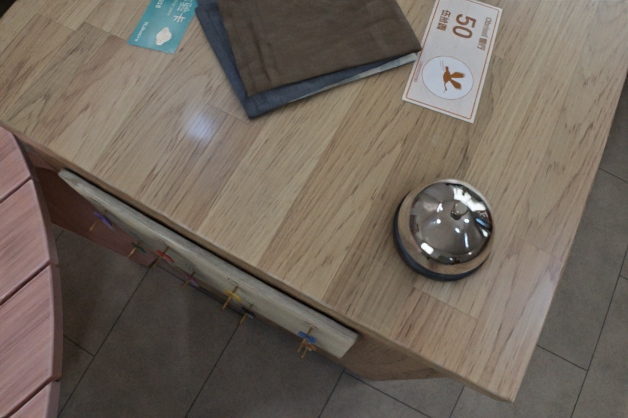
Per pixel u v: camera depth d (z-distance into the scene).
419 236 0.366
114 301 1.304
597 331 1.269
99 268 1.335
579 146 0.434
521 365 0.369
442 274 0.382
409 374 0.619
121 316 1.291
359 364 0.872
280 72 0.445
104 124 0.443
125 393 1.222
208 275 0.650
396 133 0.438
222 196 0.418
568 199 0.417
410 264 0.387
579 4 0.493
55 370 0.543
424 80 0.457
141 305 1.301
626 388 1.216
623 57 0.470
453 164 0.428
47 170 0.775
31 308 0.558
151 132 0.440
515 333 0.378
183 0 0.492
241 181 0.423
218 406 1.214
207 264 0.531
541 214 0.412
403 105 0.448
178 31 0.478
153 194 0.419
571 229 0.407
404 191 0.419
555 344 1.259
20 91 0.458
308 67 0.446
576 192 0.419
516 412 1.202
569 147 0.434
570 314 1.286
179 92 0.454
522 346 0.374
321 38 0.458
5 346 0.543
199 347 1.264
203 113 0.446
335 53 0.452
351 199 0.417
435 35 0.475
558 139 0.437
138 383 1.231
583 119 0.444
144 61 0.467
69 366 1.244
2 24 0.488
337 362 1.144
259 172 0.426
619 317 1.281
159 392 1.224
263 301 0.573
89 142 0.437
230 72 0.456
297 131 0.439
